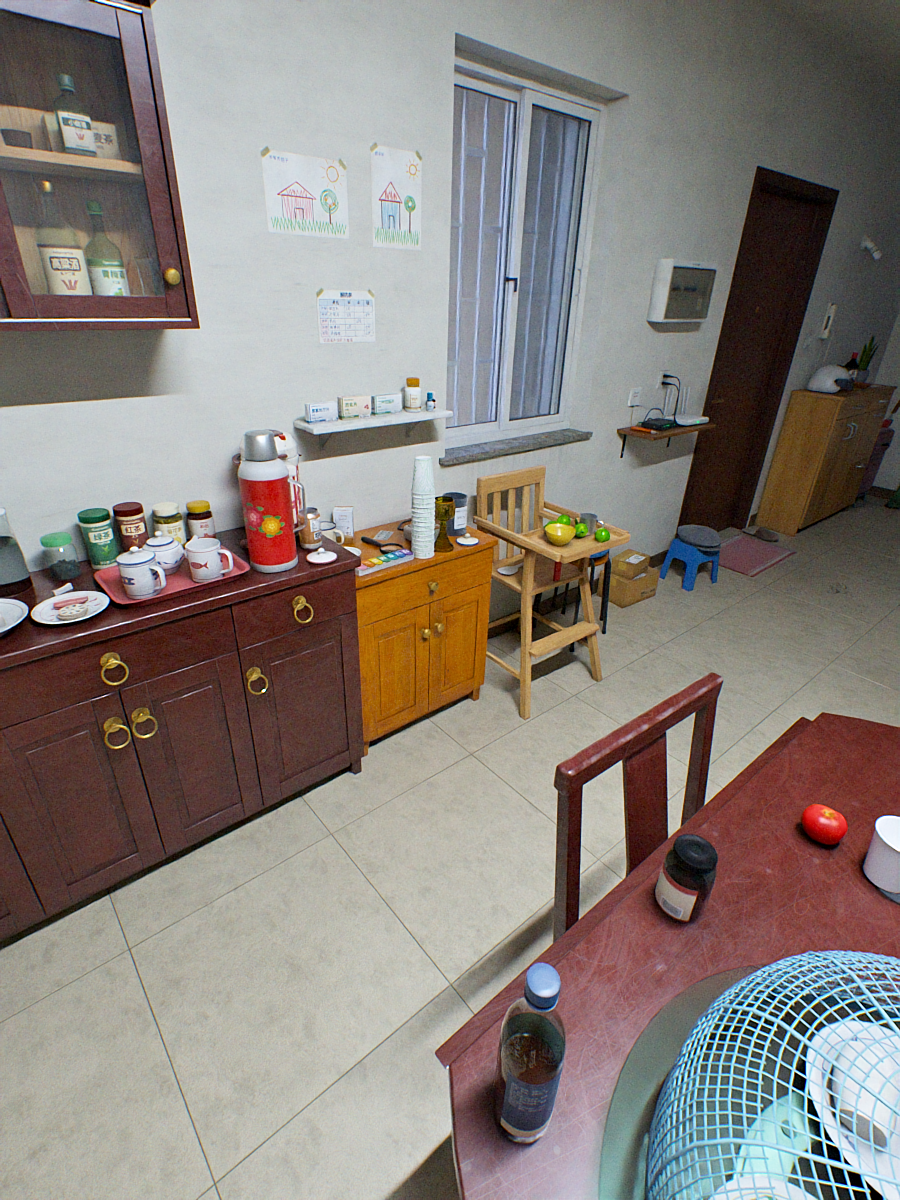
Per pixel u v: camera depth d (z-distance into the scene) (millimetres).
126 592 1468
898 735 1261
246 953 1571
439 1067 1356
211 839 1886
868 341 4757
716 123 2668
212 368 1708
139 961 1544
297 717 1845
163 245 1319
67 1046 1370
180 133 1458
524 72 2088
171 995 1474
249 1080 1323
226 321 1684
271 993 1485
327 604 1750
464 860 1847
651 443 3310
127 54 1164
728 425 3946
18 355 1421
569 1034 735
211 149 1510
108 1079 1316
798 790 1111
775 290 3678
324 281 1818
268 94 1544
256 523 1565
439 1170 1198
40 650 1283
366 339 1977
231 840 1885
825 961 632
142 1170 1184
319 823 1955
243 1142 1227
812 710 2576
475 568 2199
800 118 3055
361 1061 1362
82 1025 1409
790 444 4277
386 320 1999
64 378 1495
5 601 1380
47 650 1292
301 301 1797
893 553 4211
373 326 1976
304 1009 1455
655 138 2467
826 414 4051
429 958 1576
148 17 1159
